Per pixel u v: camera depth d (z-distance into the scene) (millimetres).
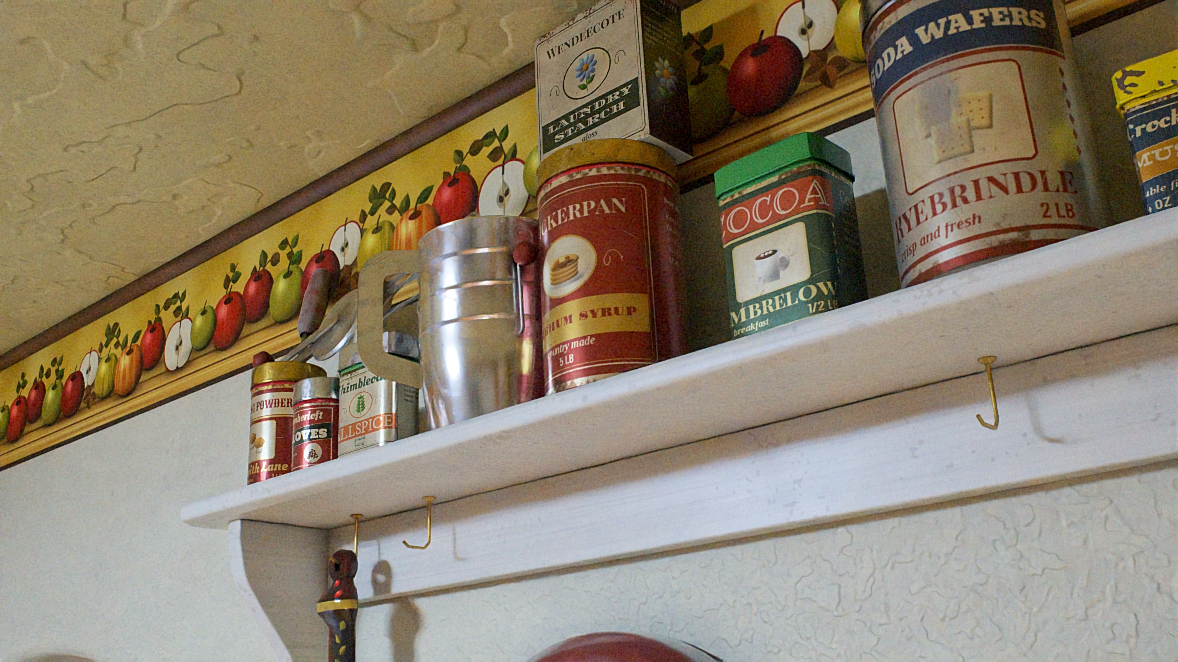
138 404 1336
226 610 1124
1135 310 566
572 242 752
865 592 688
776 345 613
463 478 847
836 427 705
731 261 692
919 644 658
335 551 1000
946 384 663
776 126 811
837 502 693
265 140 1084
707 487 758
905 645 664
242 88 997
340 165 1139
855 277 664
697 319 819
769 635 724
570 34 847
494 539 876
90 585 1318
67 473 1420
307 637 970
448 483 861
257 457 978
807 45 809
